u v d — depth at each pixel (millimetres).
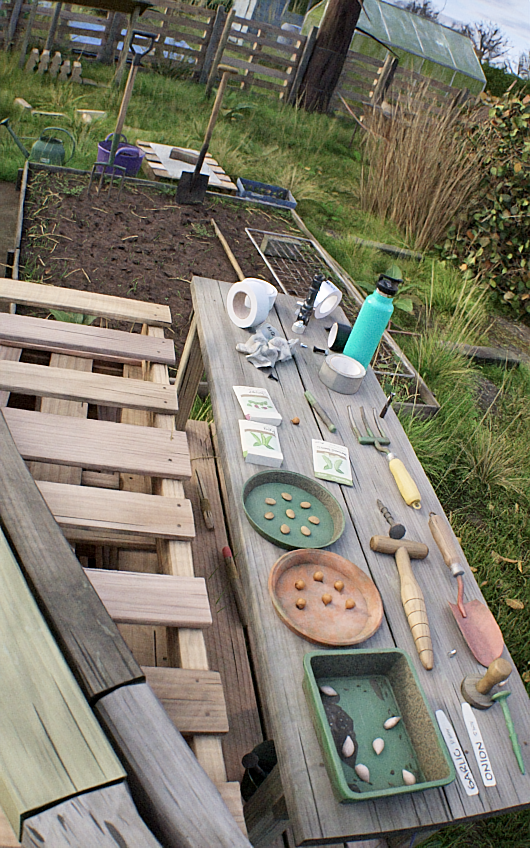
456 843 1453
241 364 1601
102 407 1660
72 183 3873
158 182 4174
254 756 1181
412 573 1168
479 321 4364
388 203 5380
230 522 1848
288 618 1008
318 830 770
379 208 5117
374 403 1650
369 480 1396
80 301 1540
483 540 2516
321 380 1650
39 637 711
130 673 762
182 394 1971
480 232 4653
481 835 1511
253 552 1135
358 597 1114
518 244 4520
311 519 1231
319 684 955
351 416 1528
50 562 852
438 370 3259
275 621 1032
